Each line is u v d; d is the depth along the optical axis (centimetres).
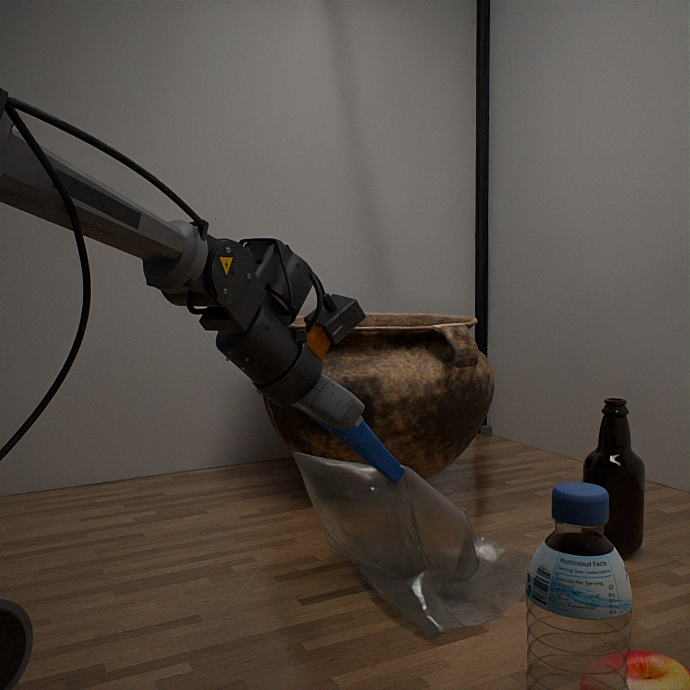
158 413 125.2
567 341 133.3
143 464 124.8
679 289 111.6
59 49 113.5
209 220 126.5
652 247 115.6
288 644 67.7
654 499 109.2
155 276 55.1
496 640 67.9
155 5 119.5
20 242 113.2
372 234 141.4
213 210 126.7
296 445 110.3
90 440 120.5
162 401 125.4
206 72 124.2
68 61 114.2
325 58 133.9
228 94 126.2
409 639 68.3
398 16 140.1
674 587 78.8
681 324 111.7
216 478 123.6
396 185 143.0
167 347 125.0
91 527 100.2
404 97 142.2
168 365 125.4
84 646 67.8
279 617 73.1
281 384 64.4
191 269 54.5
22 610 41.7
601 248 124.9
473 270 153.2
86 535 97.1
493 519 101.3
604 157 123.2
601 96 123.0
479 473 124.6
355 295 140.8
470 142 150.1
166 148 122.2
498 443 146.4
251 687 60.7
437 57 144.8
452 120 147.7
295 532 97.2
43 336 115.8
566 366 133.9
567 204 131.4
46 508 108.7
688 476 112.1
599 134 123.9
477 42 148.3
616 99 120.3
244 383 131.9
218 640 68.6
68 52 114.1
